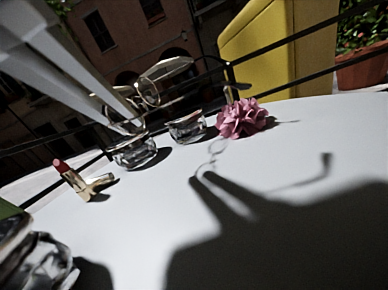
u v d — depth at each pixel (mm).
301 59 912
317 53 968
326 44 972
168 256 81
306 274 54
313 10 834
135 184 184
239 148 167
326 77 1071
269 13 844
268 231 73
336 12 921
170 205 120
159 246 89
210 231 85
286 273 57
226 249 73
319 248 60
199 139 254
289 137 148
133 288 73
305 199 81
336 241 60
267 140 159
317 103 202
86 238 122
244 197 99
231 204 98
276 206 84
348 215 67
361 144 103
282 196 89
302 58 912
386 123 113
